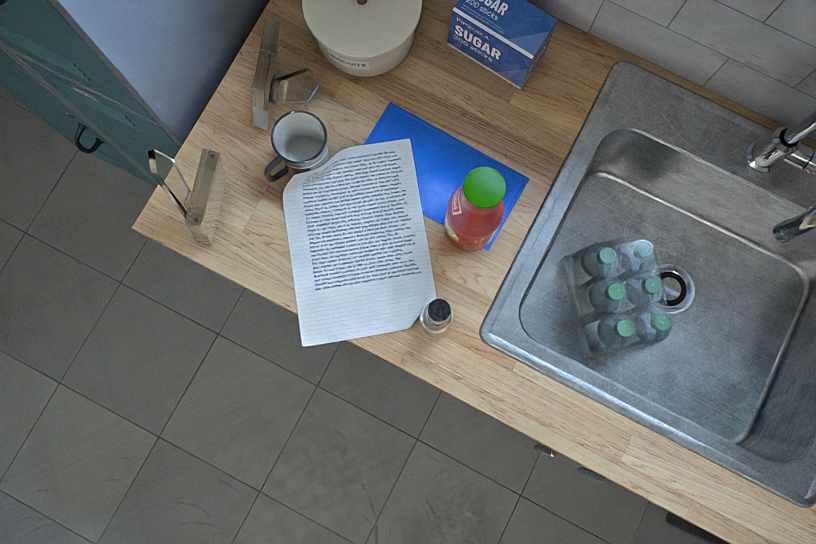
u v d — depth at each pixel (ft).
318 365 6.487
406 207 3.666
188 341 6.521
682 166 3.852
